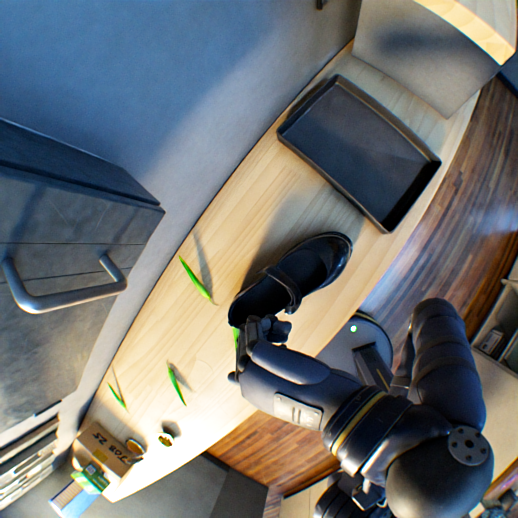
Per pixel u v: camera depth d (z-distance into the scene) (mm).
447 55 228
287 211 437
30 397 130
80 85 114
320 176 425
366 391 128
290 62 319
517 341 693
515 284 896
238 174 453
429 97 355
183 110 232
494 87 985
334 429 115
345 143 411
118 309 404
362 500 113
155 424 500
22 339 102
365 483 116
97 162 156
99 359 448
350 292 417
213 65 211
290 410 148
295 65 338
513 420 408
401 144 389
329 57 406
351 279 416
